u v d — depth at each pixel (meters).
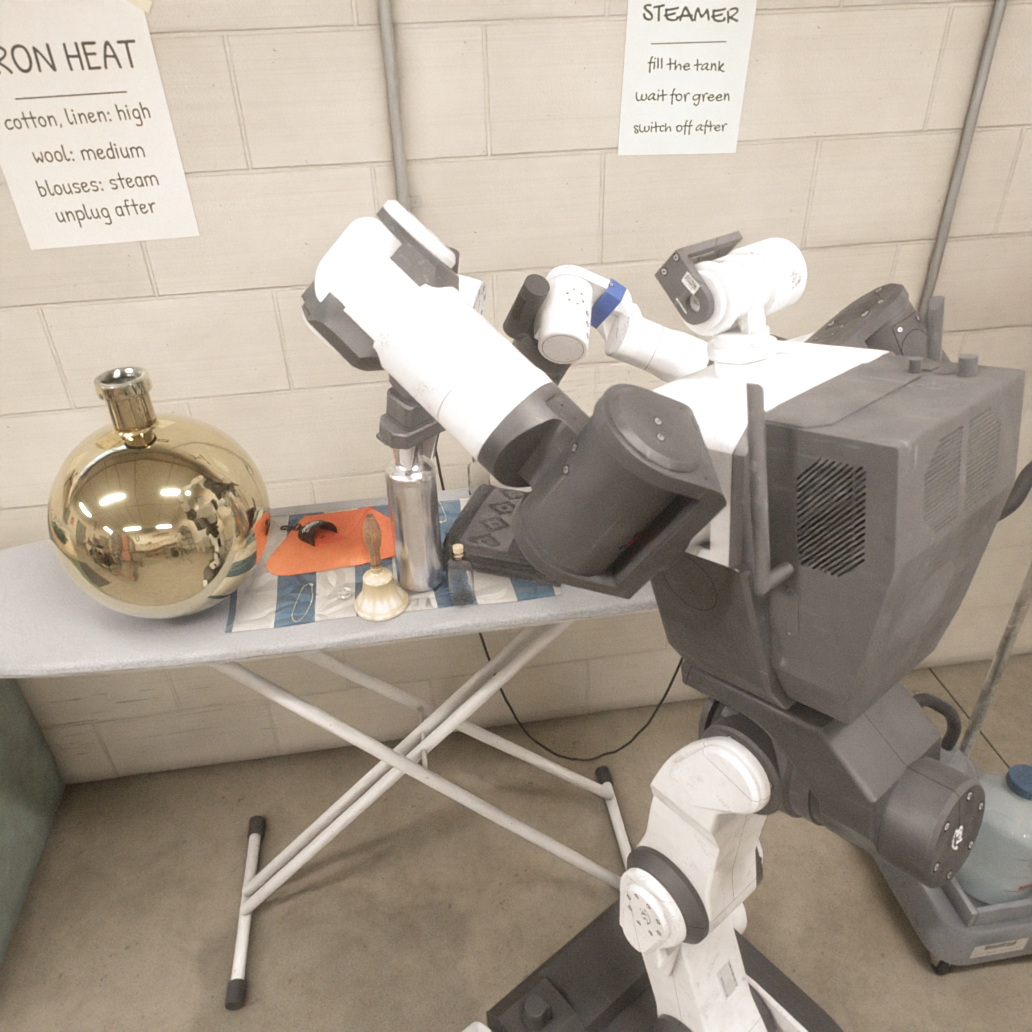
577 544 0.654
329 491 1.776
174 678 1.986
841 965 1.692
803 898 1.814
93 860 1.935
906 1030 1.588
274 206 1.453
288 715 2.106
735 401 0.724
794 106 1.496
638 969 1.506
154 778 2.127
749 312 0.751
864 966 1.689
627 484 0.608
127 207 1.417
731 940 1.258
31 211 1.398
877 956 1.705
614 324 1.152
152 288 1.496
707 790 0.937
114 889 1.873
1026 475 1.351
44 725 2.003
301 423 1.682
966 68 1.506
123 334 1.532
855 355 0.789
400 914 1.807
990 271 1.734
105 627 1.244
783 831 1.953
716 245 0.744
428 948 1.743
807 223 1.617
